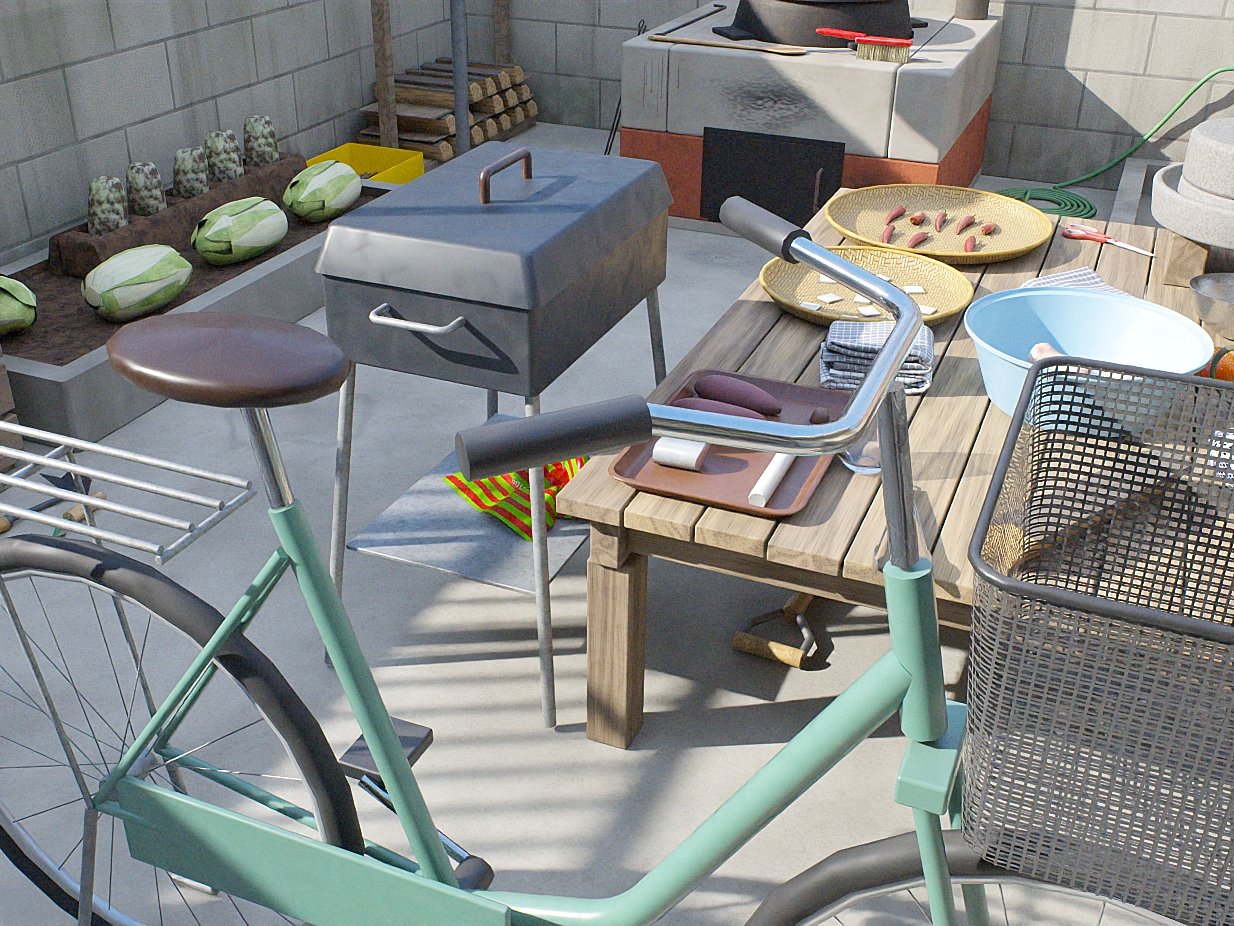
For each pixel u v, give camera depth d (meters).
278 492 1.166
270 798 1.441
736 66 3.883
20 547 1.338
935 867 1.002
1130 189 4.183
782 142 3.917
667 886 1.180
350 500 2.654
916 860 1.056
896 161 3.823
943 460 1.885
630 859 1.804
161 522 1.217
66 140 3.471
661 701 2.105
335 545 2.067
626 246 2.022
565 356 1.882
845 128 3.838
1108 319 2.141
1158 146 4.494
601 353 3.316
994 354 1.936
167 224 3.499
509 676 2.157
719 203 4.079
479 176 1.908
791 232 1.056
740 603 2.350
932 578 0.955
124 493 2.668
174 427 2.928
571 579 2.411
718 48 3.928
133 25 3.613
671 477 1.823
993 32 4.303
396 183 4.339
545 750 1.999
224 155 3.748
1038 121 4.610
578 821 1.867
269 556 2.467
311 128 4.465
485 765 1.968
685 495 1.748
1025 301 2.154
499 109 4.932
